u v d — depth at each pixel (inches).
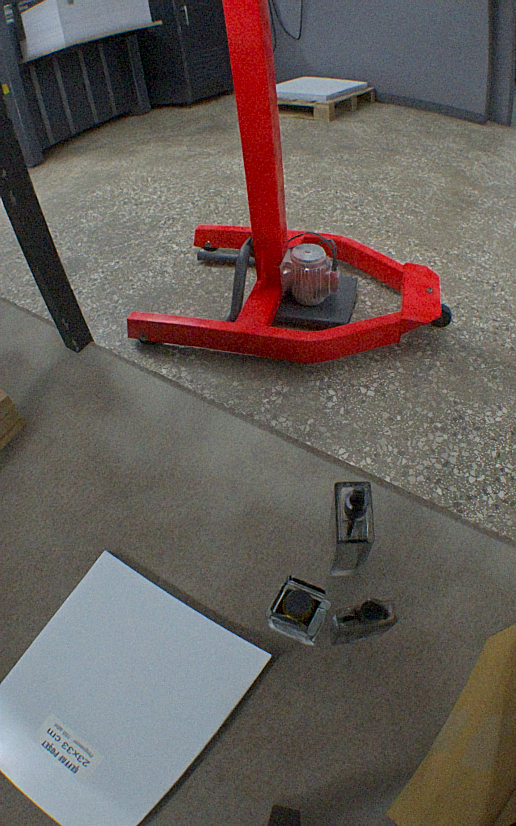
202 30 93.20
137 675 15.60
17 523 21.23
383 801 11.18
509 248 48.33
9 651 16.60
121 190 69.47
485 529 18.48
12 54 68.06
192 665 15.82
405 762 12.25
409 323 35.72
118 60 98.04
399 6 74.83
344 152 72.07
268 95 26.90
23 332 31.81
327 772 12.52
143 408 25.48
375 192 59.55
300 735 13.80
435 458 31.00
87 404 26.15
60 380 27.78
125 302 46.96
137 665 15.89
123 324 44.50
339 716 14.14
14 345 30.92
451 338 38.68
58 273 25.12
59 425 25.32
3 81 73.31
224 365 39.17
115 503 21.66
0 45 64.01
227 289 46.29
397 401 34.73
